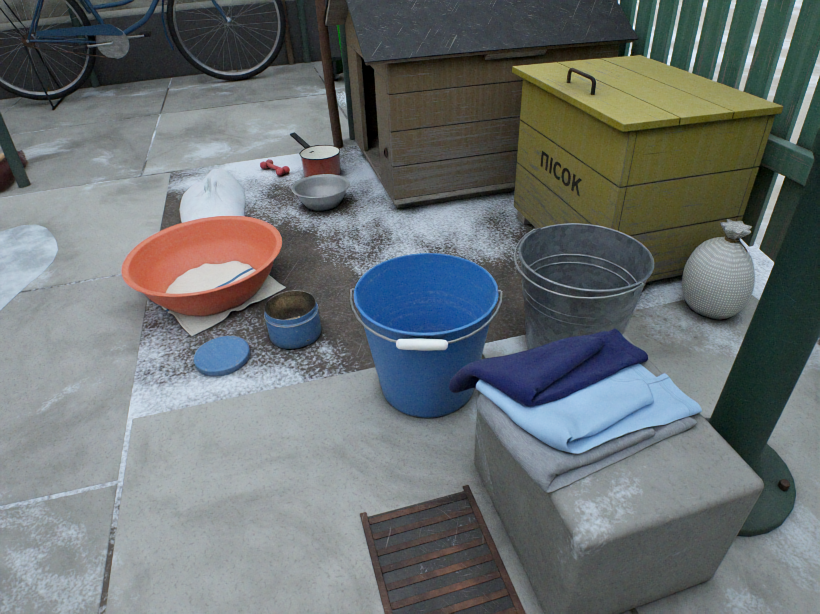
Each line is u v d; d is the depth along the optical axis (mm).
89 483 1046
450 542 931
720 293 1317
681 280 1545
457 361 1052
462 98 1742
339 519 973
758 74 1415
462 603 845
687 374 1238
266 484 1037
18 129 2922
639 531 674
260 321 1451
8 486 1042
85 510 996
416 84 1678
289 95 3210
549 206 1631
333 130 2419
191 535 953
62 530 963
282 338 1334
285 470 1062
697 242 1456
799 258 720
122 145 2618
